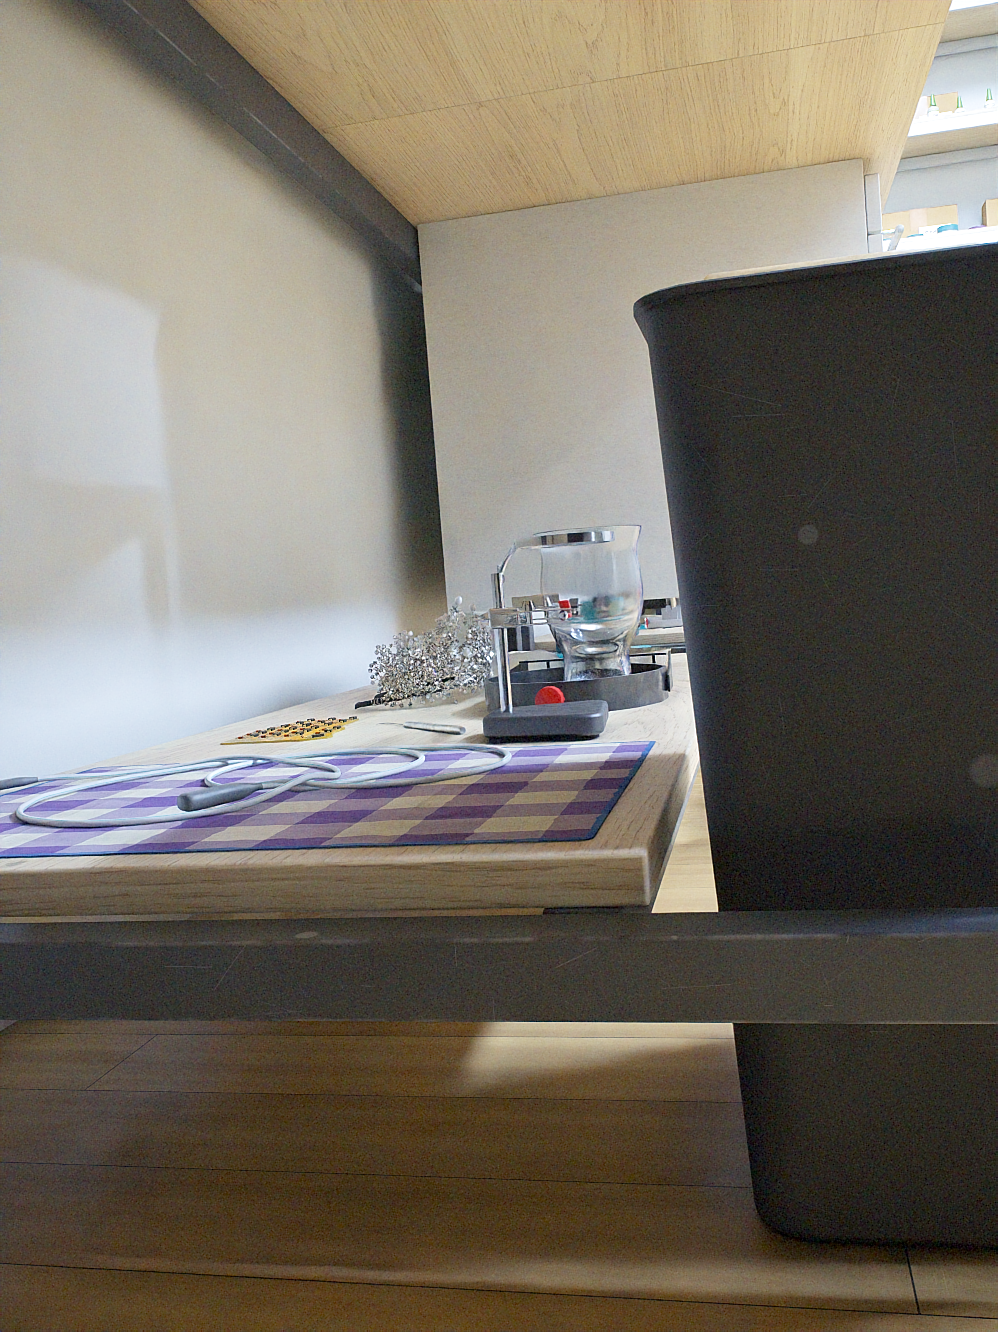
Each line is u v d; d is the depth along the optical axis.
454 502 1.648
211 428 1.155
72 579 0.906
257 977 0.429
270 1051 0.703
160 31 0.942
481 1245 0.476
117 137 1.014
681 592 0.451
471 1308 0.434
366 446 1.612
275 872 0.463
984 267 0.403
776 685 0.434
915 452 0.414
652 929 0.404
